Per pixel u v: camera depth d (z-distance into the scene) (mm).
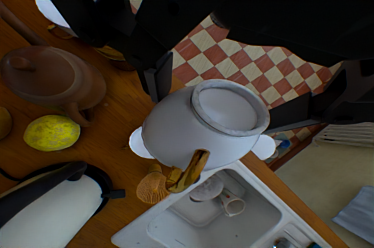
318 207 932
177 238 401
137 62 52
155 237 343
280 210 415
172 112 70
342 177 1010
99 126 289
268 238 415
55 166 260
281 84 1424
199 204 536
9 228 136
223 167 358
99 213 307
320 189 1023
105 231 313
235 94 82
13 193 120
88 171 280
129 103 297
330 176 1063
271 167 1469
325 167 1148
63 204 189
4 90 250
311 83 1503
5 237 129
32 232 145
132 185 316
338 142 1219
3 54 245
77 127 249
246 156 372
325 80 1539
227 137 63
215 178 505
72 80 185
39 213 162
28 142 211
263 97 1395
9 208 110
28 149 267
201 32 1198
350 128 1198
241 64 1307
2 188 264
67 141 235
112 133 296
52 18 223
